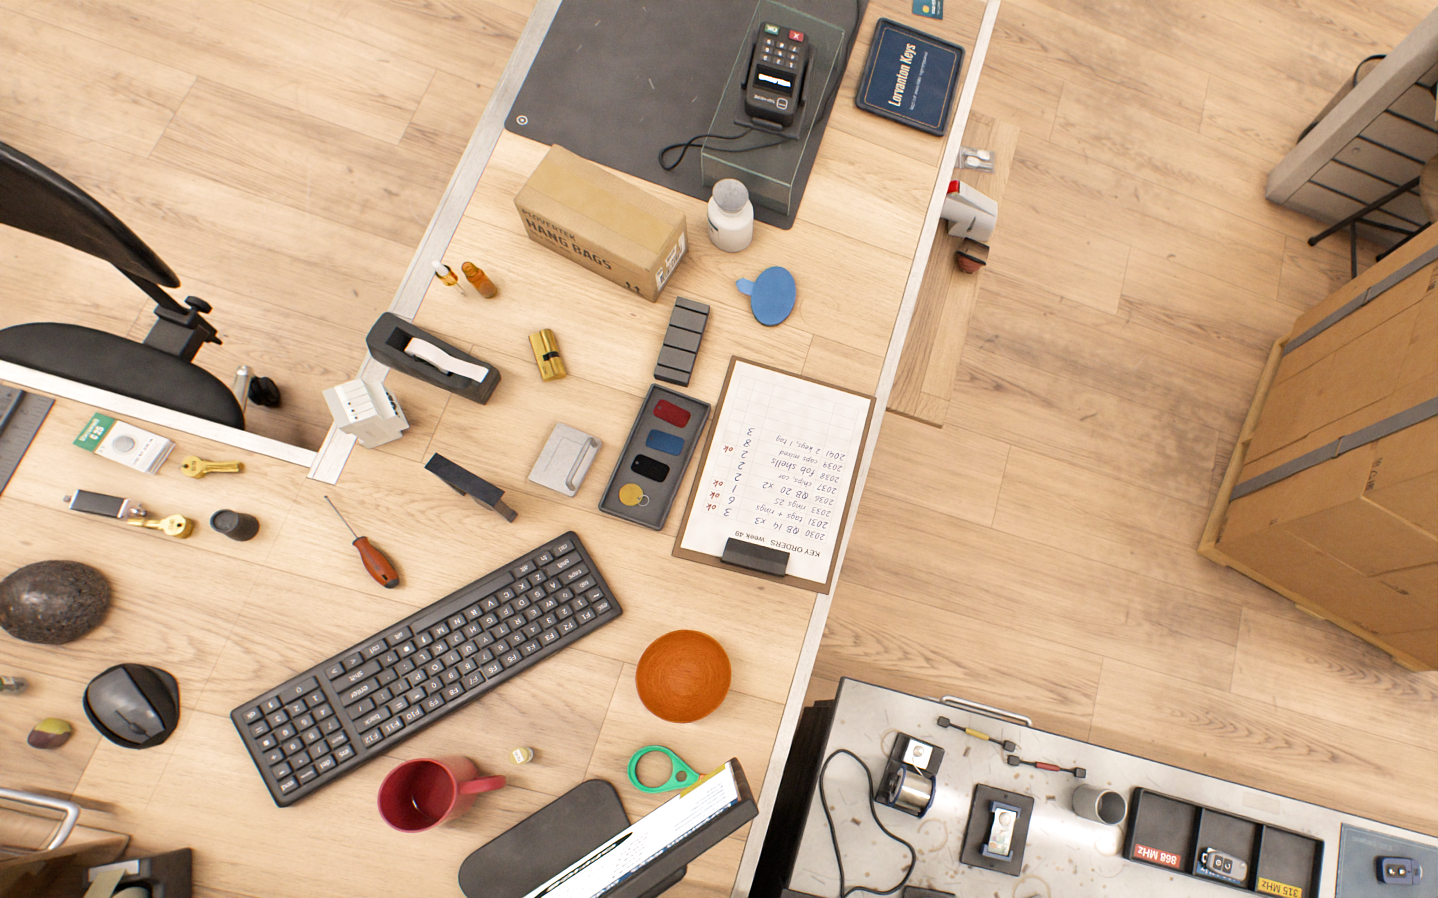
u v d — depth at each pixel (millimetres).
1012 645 2048
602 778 1031
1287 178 2456
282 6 1996
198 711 951
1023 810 1091
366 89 1996
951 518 2087
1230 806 1168
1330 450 1797
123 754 926
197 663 962
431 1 2085
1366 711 2230
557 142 1205
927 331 1582
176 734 942
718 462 1150
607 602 1056
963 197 1547
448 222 1145
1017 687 2026
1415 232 2431
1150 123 2520
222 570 989
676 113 1258
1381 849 1203
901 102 1351
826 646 1944
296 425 1794
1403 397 1648
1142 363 2320
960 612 2037
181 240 1825
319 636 996
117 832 909
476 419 1094
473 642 1013
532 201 1081
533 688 1036
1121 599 2142
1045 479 2171
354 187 1937
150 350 1310
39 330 1278
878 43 1367
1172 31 2625
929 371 1564
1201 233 2470
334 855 950
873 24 1380
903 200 1317
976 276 1633
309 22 2002
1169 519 2227
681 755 1058
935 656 1998
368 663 983
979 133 1712
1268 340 2436
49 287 1746
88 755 919
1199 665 2150
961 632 2026
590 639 1065
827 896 1022
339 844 953
